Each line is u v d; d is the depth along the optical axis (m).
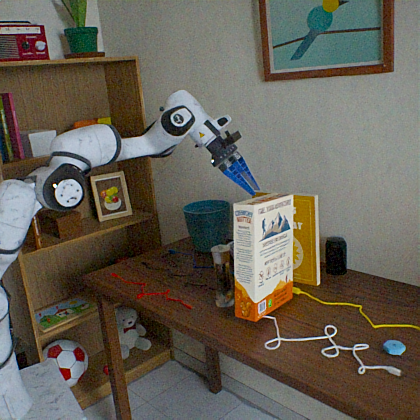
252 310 1.230
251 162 1.748
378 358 1.067
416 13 1.208
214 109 1.817
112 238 2.424
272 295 1.289
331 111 1.455
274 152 1.658
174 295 1.472
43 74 2.064
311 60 1.452
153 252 1.859
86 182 2.279
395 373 1.005
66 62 1.851
